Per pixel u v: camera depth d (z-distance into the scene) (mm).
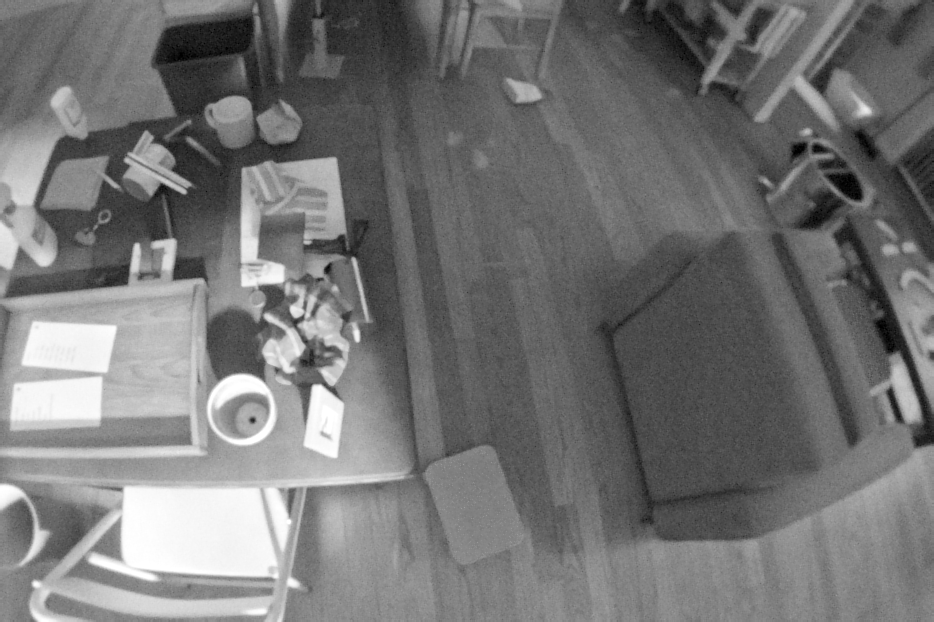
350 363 806
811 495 790
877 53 2248
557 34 2550
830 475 809
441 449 1429
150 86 2189
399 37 2420
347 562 1259
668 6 2507
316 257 901
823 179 1618
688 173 2057
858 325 1249
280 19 2486
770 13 1988
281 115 1038
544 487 1376
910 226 2076
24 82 2249
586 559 1264
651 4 2596
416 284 1699
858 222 1404
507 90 2203
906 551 1151
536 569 1254
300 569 1242
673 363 1130
